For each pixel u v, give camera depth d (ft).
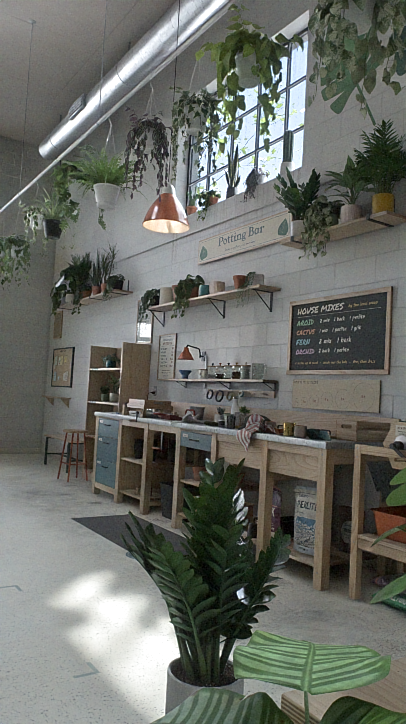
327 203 14.522
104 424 20.854
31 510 17.962
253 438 13.961
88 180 16.456
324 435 12.785
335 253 15.287
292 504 15.898
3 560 12.677
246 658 1.919
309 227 14.799
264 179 18.555
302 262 16.325
